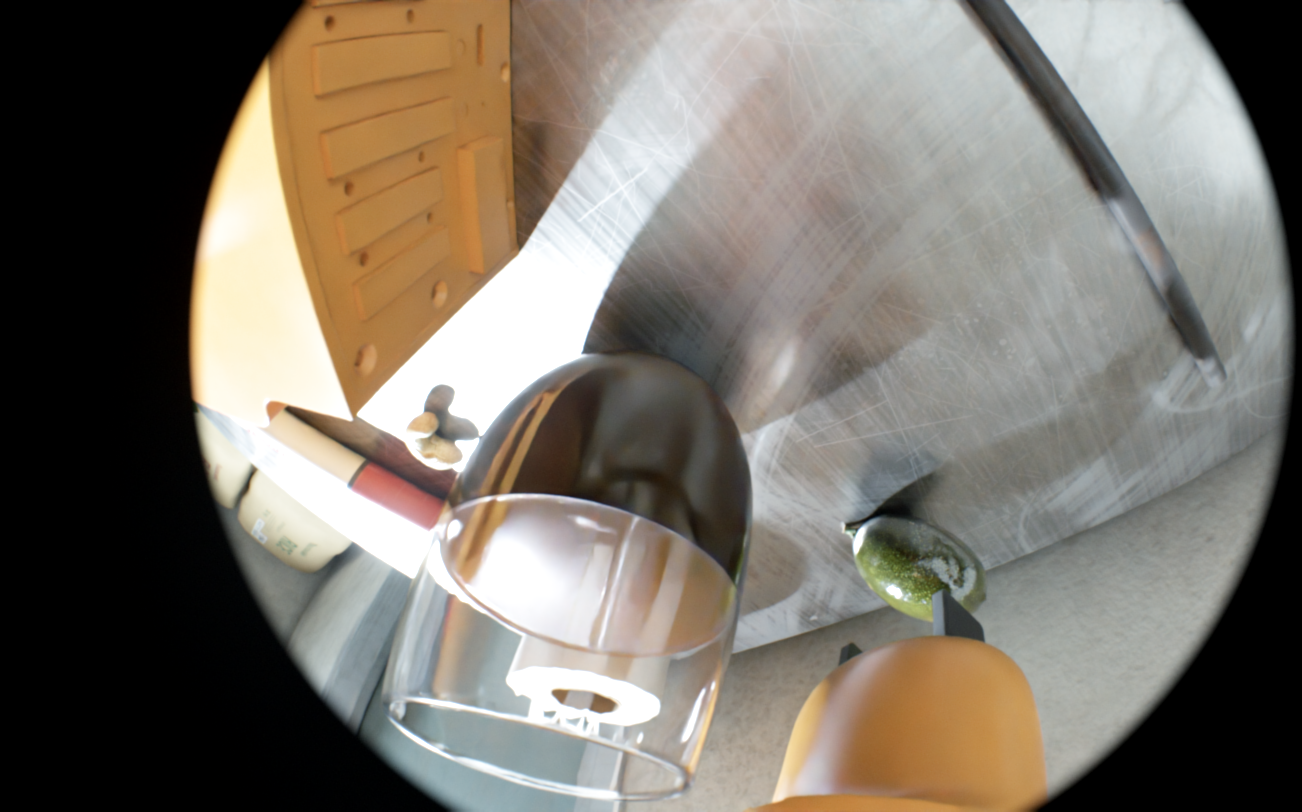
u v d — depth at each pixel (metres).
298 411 0.190
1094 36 0.103
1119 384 0.160
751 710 0.267
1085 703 0.169
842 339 0.155
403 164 0.084
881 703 0.103
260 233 0.061
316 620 1.227
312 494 0.225
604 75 0.116
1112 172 0.115
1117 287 0.140
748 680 0.284
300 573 1.545
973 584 0.162
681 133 0.123
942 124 0.118
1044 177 0.124
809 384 0.166
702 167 0.128
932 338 0.153
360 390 0.083
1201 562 0.174
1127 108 0.112
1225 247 0.129
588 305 0.153
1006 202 0.128
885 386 0.165
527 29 0.110
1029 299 0.144
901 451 0.181
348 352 0.078
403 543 0.241
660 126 0.122
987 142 0.120
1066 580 0.211
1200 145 0.114
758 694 0.272
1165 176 0.120
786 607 0.249
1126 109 0.112
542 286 0.150
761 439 0.182
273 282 0.066
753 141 0.123
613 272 0.146
